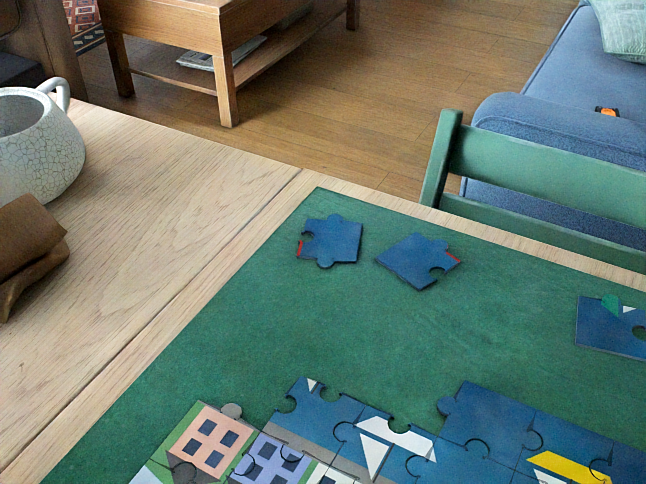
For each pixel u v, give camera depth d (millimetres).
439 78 2393
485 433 401
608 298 488
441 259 523
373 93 2309
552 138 1000
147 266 532
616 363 444
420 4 2959
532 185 732
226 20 1920
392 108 2226
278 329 472
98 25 2810
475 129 748
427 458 389
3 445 406
